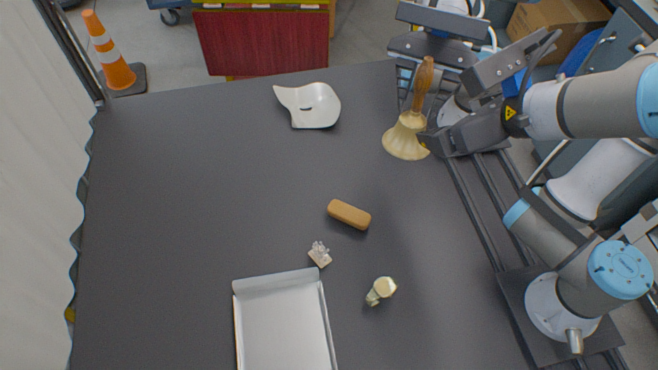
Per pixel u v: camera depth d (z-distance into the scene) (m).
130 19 2.722
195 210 0.917
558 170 1.870
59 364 0.719
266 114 1.076
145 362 0.743
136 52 2.539
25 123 0.775
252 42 1.550
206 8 1.446
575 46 1.974
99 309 0.794
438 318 0.792
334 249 0.869
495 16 2.263
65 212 0.846
